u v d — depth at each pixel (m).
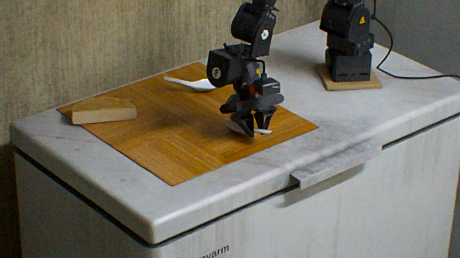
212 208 2.356
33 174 2.576
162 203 2.323
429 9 3.074
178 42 3.023
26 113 2.792
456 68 3.065
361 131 2.602
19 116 2.782
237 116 2.500
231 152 2.500
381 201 2.740
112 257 2.417
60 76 2.816
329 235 2.658
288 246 2.574
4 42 2.673
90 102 2.615
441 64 3.101
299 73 2.846
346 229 2.692
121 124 2.593
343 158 2.535
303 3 3.274
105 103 2.613
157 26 2.955
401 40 3.185
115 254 2.404
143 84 2.765
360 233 2.734
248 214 2.443
